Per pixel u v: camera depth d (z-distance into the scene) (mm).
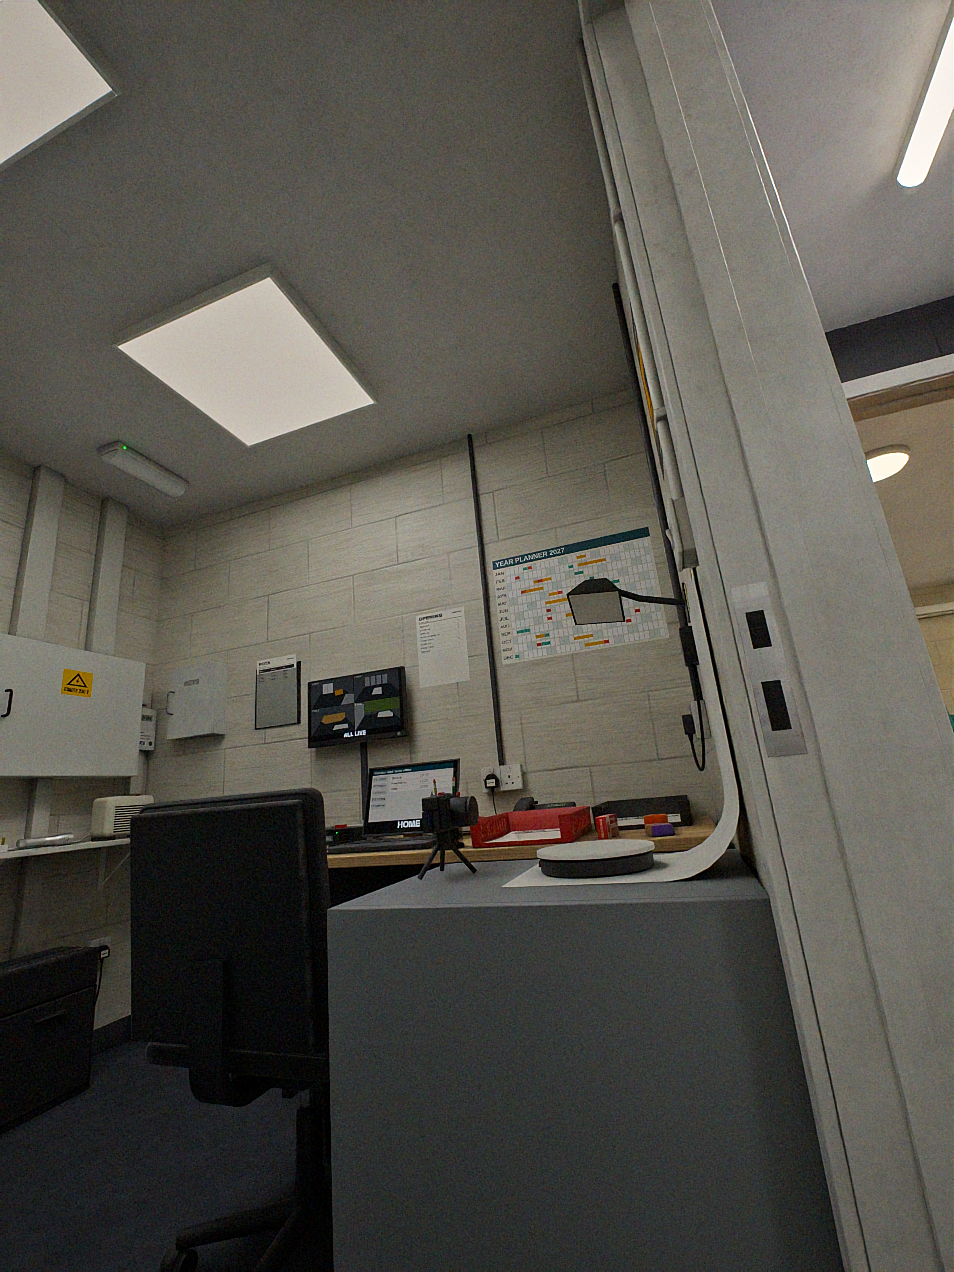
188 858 1009
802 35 1136
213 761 2429
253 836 970
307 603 2454
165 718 2582
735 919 661
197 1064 915
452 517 2301
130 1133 1560
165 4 1010
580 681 1961
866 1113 460
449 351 1898
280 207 1387
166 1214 1223
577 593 1263
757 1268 579
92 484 2451
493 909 759
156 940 1006
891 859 495
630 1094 655
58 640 2273
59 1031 1791
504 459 2281
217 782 2395
